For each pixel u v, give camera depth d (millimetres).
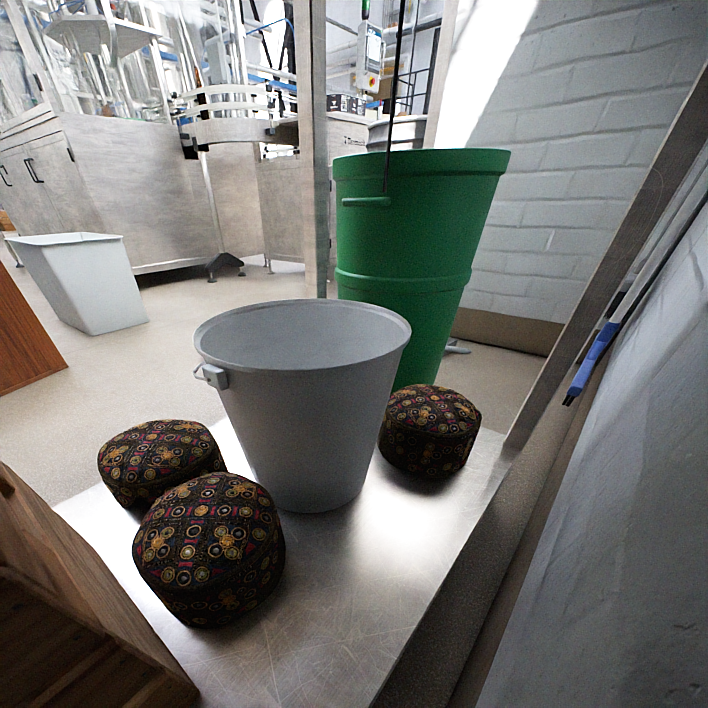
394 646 349
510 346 1434
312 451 380
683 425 242
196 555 318
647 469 258
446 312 799
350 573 417
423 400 536
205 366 316
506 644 351
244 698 315
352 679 326
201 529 338
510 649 329
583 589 246
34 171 2360
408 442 523
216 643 355
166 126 2157
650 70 849
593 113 945
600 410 624
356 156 607
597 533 283
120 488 434
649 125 896
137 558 335
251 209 2866
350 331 487
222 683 325
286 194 2417
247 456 448
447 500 512
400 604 384
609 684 157
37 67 1658
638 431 334
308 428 349
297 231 2533
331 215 2343
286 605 386
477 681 376
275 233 2679
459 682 459
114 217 2167
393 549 444
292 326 500
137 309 1808
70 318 1770
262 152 4180
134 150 2091
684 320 409
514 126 1060
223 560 320
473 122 1117
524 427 579
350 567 423
